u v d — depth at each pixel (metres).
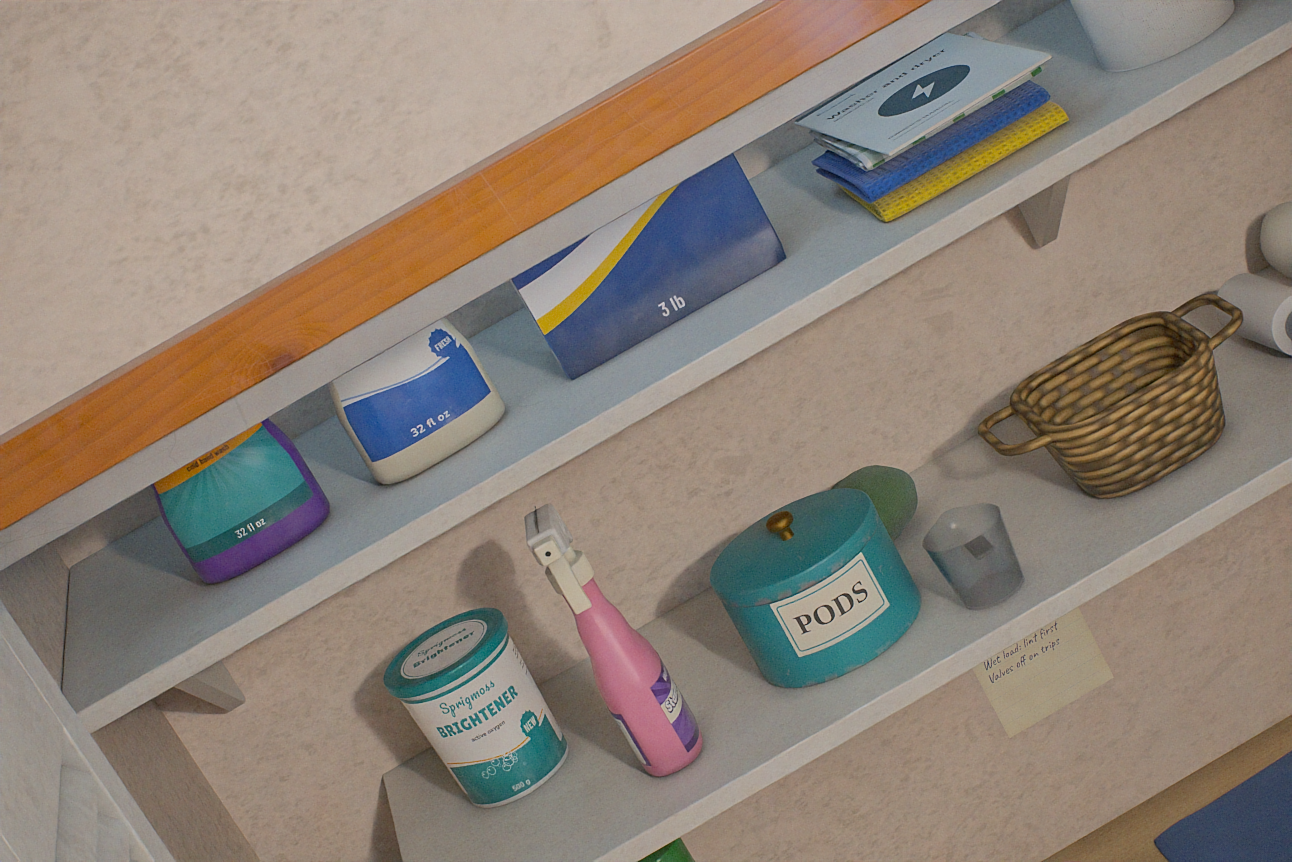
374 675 2.339
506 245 1.449
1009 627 2.037
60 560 2.252
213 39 1.382
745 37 1.408
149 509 2.264
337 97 1.401
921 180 2.001
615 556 2.349
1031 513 2.181
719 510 2.355
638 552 2.352
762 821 2.442
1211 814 2.421
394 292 1.411
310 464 2.177
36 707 1.422
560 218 1.450
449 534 2.317
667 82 1.407
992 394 2.372
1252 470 2.055
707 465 2.342
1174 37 2.006
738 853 2.447
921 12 1.455
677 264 2.021
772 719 2.087
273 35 1.387
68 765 1.463
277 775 2.347
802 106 1.457
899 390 2.356
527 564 2.337
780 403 2.339
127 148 1.389
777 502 2.363
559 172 1.409
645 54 1.424
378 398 1.993
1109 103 1.986
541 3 1.407
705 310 2.025
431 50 1.404
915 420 2.366
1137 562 2.042
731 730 2.105
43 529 1.444
